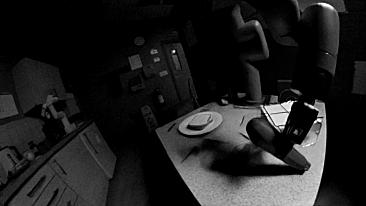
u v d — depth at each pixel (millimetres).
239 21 344
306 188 94
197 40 972
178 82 2904
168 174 1100
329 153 250
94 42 1652
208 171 252
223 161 267
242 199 150
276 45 400
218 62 882
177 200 757
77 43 1437
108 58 1918
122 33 1919
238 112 500
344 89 153
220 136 379
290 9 70
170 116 2366
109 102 2123
